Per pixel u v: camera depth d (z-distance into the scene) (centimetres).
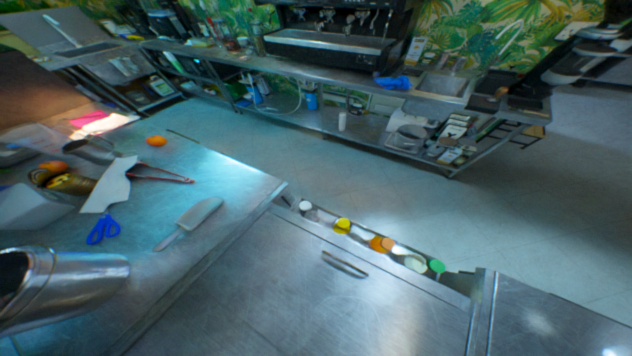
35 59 164.6
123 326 37.6
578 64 78.2
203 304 40.3
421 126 151.5
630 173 155.6
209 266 44.8
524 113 89.0
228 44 156.7
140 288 42.0
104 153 66.0
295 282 41.9
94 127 82.7
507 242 122.3
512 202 141.5
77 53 193.6
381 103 182.4
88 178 60.4
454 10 104.4
